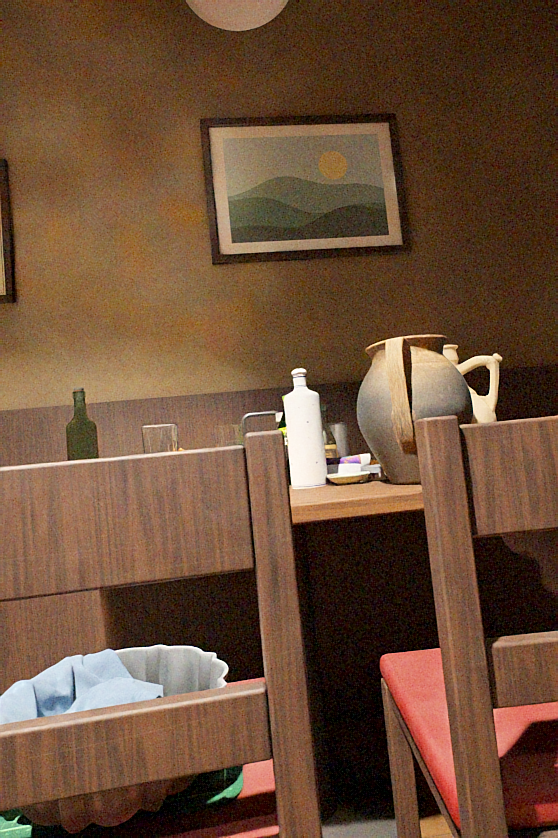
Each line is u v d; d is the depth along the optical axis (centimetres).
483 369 165.1
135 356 154.7
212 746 40.5
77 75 160.0
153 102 161.7
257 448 42.3
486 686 44.8
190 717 40.4
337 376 160.2
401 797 78.8
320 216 162.8
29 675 143.2
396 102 169.7
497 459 47.1
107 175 158.4
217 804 50.4
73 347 153.2
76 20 161.5
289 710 40.8
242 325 158.7
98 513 40.7
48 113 158.2
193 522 41.7
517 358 166.5
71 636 145.1
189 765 40.1
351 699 151.1
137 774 39.5
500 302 167.5
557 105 175.4
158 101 161.9
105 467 41.1
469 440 47.2
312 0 169.8
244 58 165.8
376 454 96.0
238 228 159.9
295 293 161.1
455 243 167.7
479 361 110.3
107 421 150.8
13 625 143.8
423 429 46.7
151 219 158.6
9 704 54.7
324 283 162.3
